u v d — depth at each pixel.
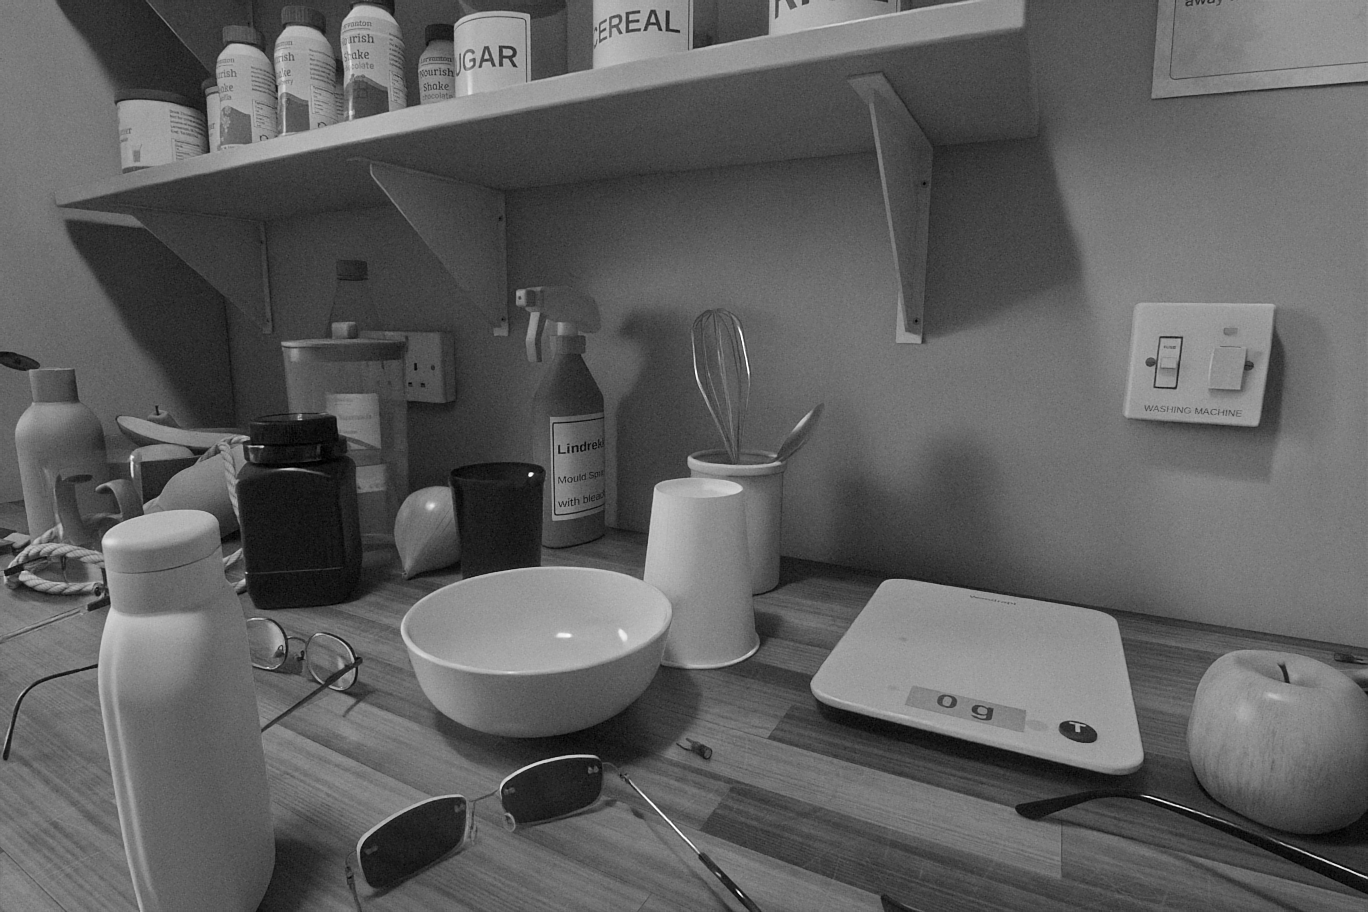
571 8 0.710
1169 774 0.344
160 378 0.998
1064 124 0.526
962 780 0.342
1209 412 0.491
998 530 0.594
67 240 0.880
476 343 0.838
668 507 0.458
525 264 0.786
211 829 0.231
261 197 0.813
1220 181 0.486
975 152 0.558
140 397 0.977
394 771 0.343
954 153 0.566
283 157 0.625
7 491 0.849
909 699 0.384
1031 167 0.541
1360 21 0.433
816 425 0.565
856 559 0.658
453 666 0.328
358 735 0.373
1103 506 0.554
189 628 0.227
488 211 0.776
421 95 0.712
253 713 0.265
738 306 0.675
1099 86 0.512
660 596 0.421
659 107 0.483
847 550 0.661
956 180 0.568
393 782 0.335
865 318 0.620
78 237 0.890
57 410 0.644
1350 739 0.280
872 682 0.404
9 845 0.280
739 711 0.405
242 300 0.987
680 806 0.322
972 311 0.578
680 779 0.342
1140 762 0.327
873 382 0.626
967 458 0.598
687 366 0.710
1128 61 0.500
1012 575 0.594
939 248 0.583
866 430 0.635
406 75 0.828
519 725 0.336
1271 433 0.494
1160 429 0.527
